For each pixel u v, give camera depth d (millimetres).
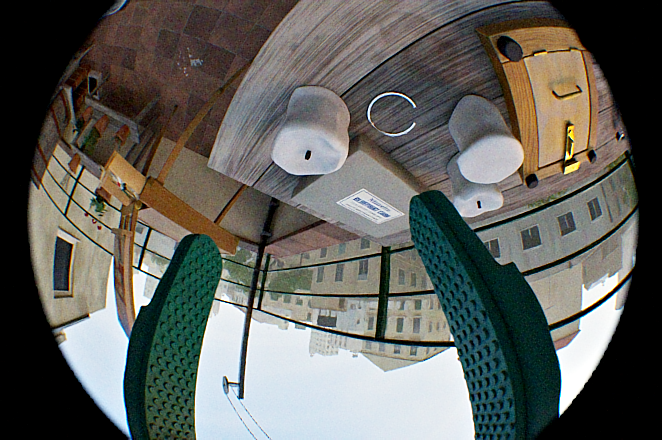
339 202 323
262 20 527
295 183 357
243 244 1537
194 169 1345
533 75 77
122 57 363
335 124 168
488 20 67
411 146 246
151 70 607
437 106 183
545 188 236
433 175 289
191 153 1348
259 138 263
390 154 266
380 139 245
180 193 1229
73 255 913
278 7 472
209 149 1341
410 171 291
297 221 1249
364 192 290
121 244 389
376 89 181
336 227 991
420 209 65
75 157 389
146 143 1015
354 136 247
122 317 342
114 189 478
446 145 231
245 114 224
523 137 147
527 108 113
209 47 608
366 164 237
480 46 100
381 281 711
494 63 103
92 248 1665
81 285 1038
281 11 494
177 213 556
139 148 1013
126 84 600
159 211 484
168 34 431
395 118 211
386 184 266
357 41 134
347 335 704
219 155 300
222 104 967
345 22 117
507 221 428
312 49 146
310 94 183
